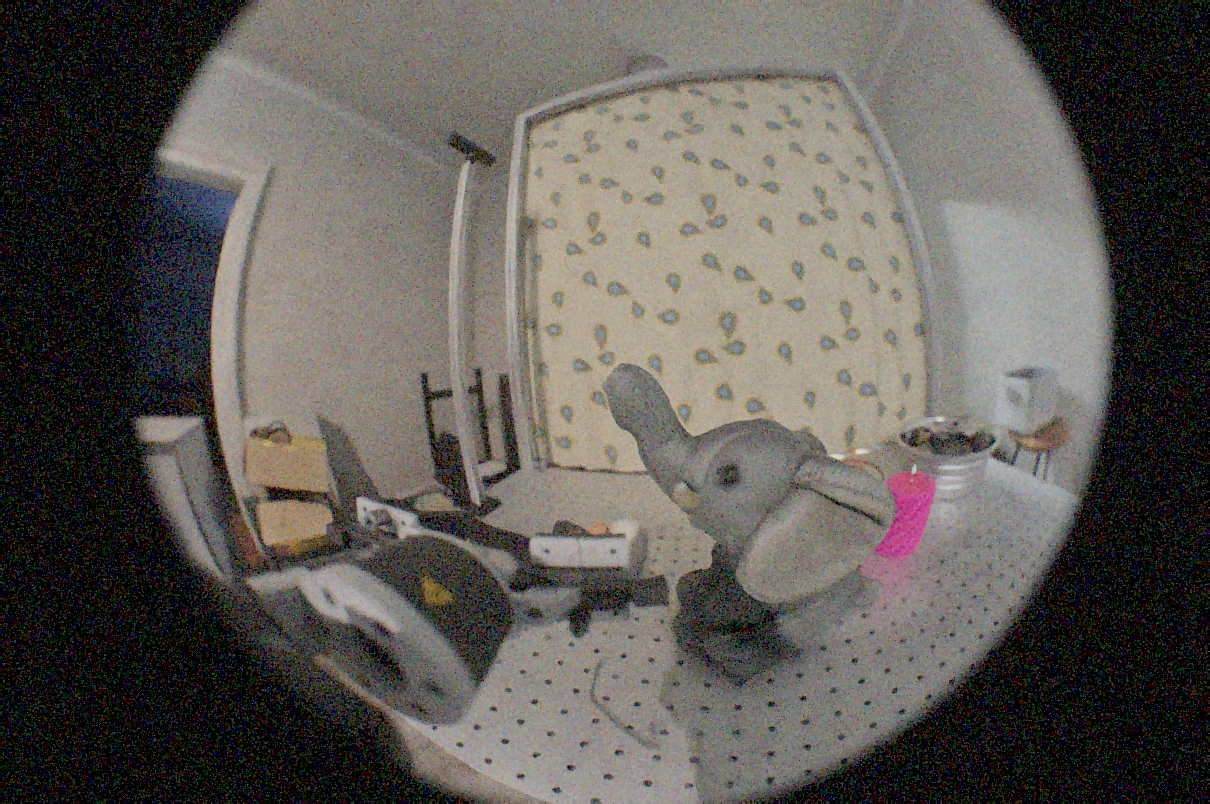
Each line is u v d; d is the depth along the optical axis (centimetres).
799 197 50.3
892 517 8.8
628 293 60.5
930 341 36.8
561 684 9.7
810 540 11.2
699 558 27.1
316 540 35.6
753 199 53.1
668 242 57.8
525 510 41.8
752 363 52.2
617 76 130.8
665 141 59.7
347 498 91.9
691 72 54.0
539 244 68.0
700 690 8.4
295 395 77.8
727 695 7.2
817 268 49.1
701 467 17.0
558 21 85.1
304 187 78.1
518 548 27.9
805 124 48.8
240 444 36.9
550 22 84.9
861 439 43.8
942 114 48.7
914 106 66.9
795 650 9.6
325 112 74.2
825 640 9.2
